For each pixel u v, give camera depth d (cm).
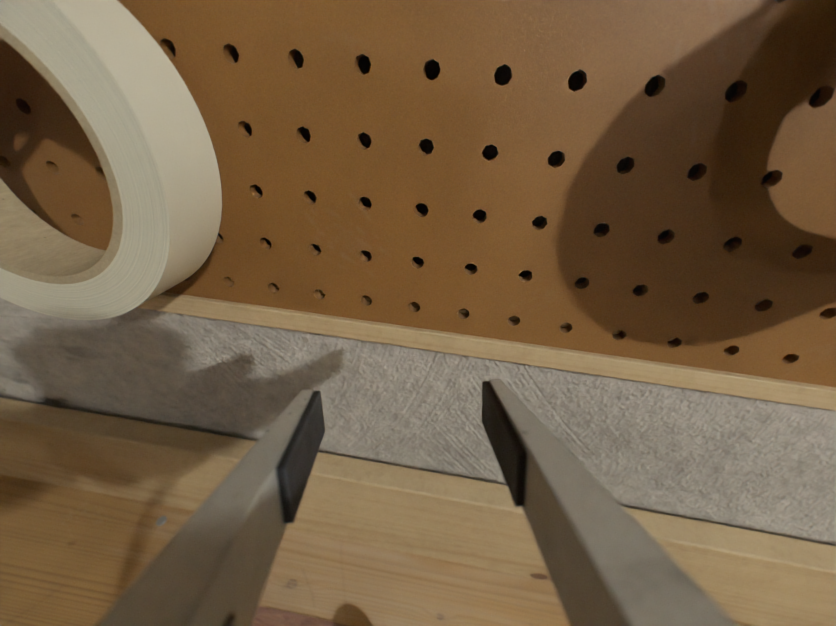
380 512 28.5
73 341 26.6
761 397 16.9
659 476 25.0
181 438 28.9
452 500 26.2
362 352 22.9
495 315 17.1
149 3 12.4
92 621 26.6
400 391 24.3
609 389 21.6
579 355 17.2
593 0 10.7
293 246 16.7
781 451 22.1
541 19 11.1
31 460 32.5
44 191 17.1
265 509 6.4
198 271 18.3
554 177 13.4
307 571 30.0
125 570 29.3
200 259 13.4
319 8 11.8
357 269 16.8
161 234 10.8
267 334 23.3
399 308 17.7
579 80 13.8
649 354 16.9
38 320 25.9
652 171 12.9
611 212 13.8
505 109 12.5
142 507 33.4
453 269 16.1
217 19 12.4
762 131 11.8
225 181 15.5
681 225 13.7
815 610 26.5
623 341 16.8
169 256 11.3
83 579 28.6
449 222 15.0
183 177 10.7
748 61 10.9
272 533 6.7
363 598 28.7
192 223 11.6
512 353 17.7
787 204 12.8
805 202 12.7
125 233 11.0
